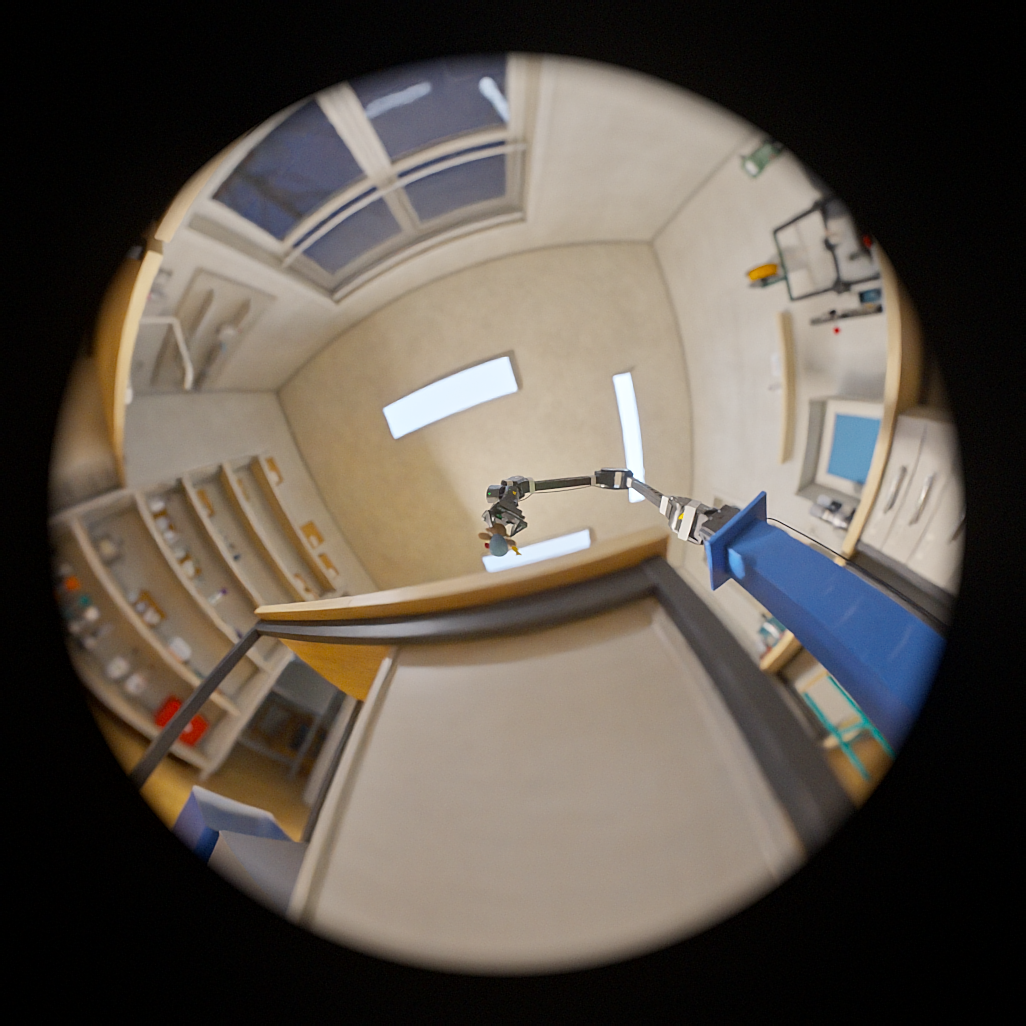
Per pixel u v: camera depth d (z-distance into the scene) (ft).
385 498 6.488
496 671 0.797
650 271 3.307
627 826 0.189
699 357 3.833
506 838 0.229
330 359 4.515
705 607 0.554
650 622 0.753
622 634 0.762
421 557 7.471
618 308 3.981
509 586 0.978
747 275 1.177
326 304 2.860
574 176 1.235
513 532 1.991
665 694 0.481
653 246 2.856
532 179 1.331
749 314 1.911
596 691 0.595
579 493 6.327
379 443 5.720
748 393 2.881
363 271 2.677
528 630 0.882
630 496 6.259
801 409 1.766
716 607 5.310
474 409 5.354
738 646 0.383
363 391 5.035
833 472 1.273
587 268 3.526
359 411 5.281
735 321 2.307
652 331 4.154
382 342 4.462
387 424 5.486
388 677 0.853
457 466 6.035
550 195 1.705
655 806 0.208
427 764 0.464
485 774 0.420
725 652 0.394
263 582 3.676
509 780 0.393
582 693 0.607
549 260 3.496
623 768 0.337
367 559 7.629
